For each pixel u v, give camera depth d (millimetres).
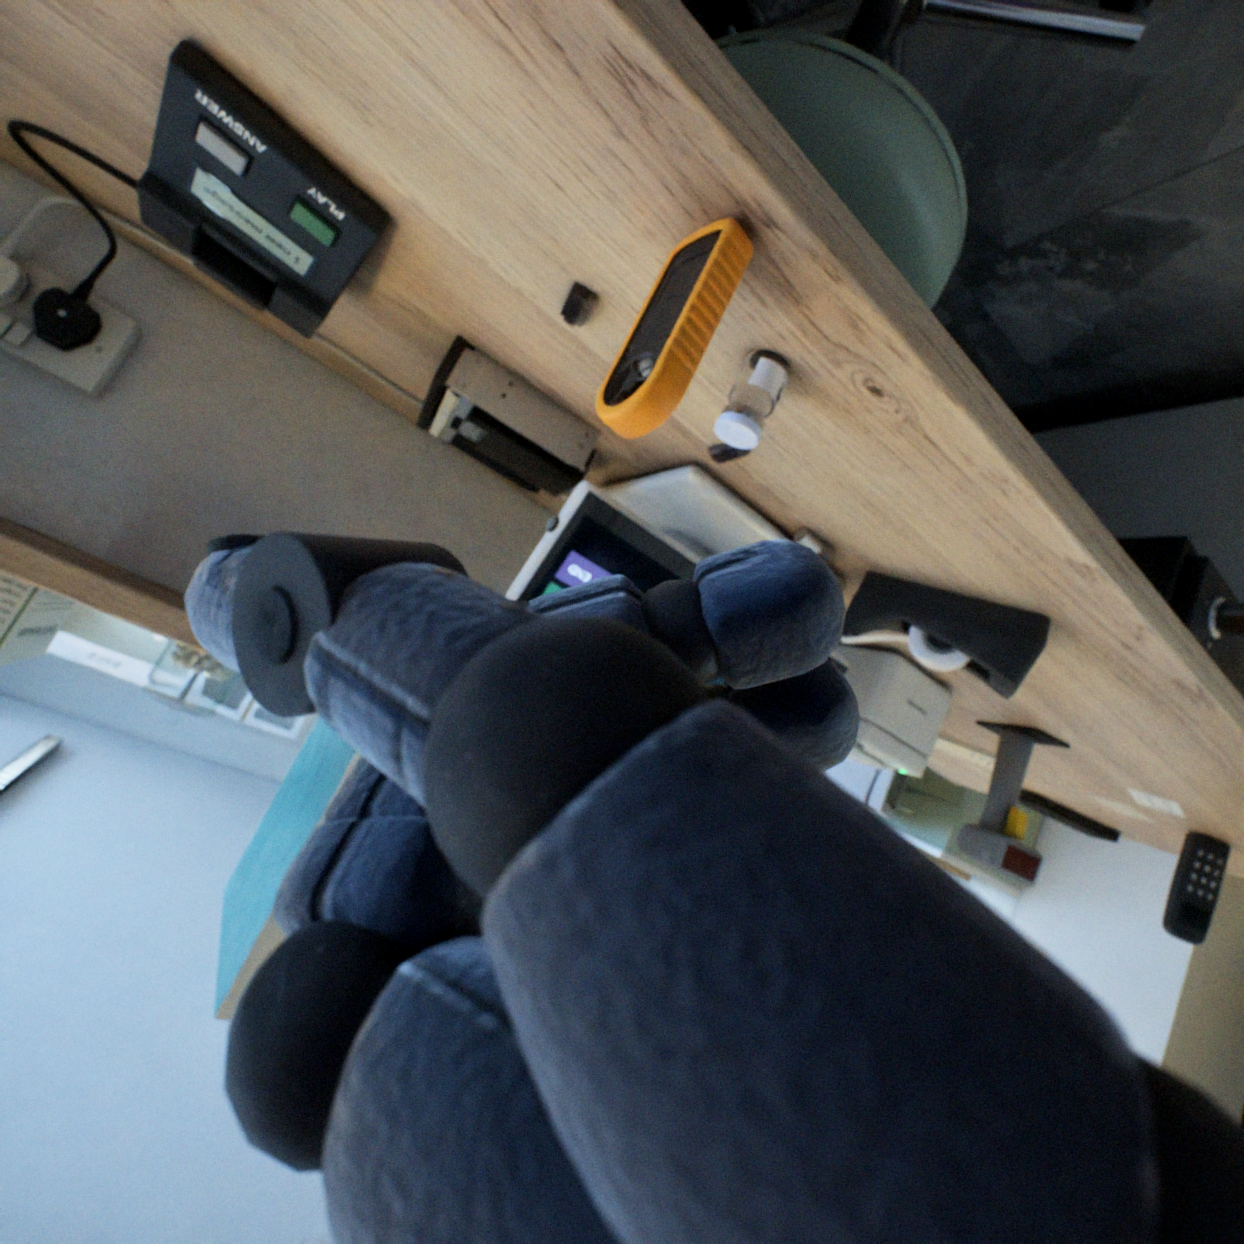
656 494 588
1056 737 803
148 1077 1764
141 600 563
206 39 327
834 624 75
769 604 71
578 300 381
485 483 839
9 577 564
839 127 455
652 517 653
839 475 448
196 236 424
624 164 283
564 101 267
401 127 323
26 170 591
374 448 770
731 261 276
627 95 252
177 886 2732
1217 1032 2229
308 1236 1545
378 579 54
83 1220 1355
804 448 435
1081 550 402
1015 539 423
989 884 2517
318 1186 1684
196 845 3157
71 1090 1623
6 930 2042
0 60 434
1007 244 1002
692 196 283
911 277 539
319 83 320
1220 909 2171
